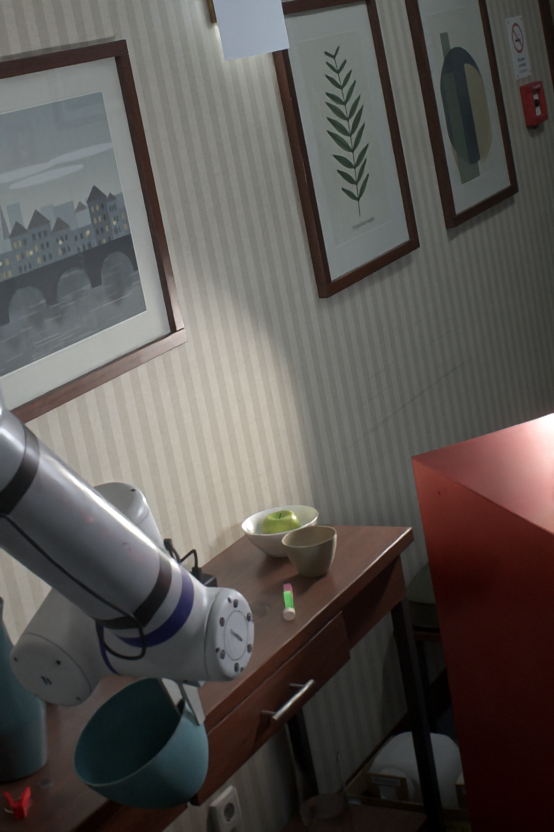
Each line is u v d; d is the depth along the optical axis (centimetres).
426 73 362.3
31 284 231.5
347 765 304.3
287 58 303.9
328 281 309.8
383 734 318.9
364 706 312.6
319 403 307.0
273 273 296.1
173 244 267.5
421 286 353.9
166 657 140.2
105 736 184.5
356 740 308.4
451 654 236.8
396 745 304.3
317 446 304.8
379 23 342.3
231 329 281.1
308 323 306.1
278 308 296.5
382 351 333.5
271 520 261.6
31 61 234.4
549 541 190.1
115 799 172.4
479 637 222.6
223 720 207.1
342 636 238.2
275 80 303.9
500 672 216.9
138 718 186.2
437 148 365.2
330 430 310.0
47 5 243.1
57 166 239.7
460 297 373.0
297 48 310.7
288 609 231.1
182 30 276.4
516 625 207.0
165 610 135.5
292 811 284.2
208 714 203.9
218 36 286.9
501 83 411.0
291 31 309.2
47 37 242.4
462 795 280.2
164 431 259.8
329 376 311.7
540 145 433.0
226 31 284.4
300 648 227.0
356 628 246.2
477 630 222.8
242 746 210.5
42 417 232.5
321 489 304.6
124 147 255.6
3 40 232.9
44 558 124.1
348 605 244.5
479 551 215.2
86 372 241.0
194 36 279.7
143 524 158.2
